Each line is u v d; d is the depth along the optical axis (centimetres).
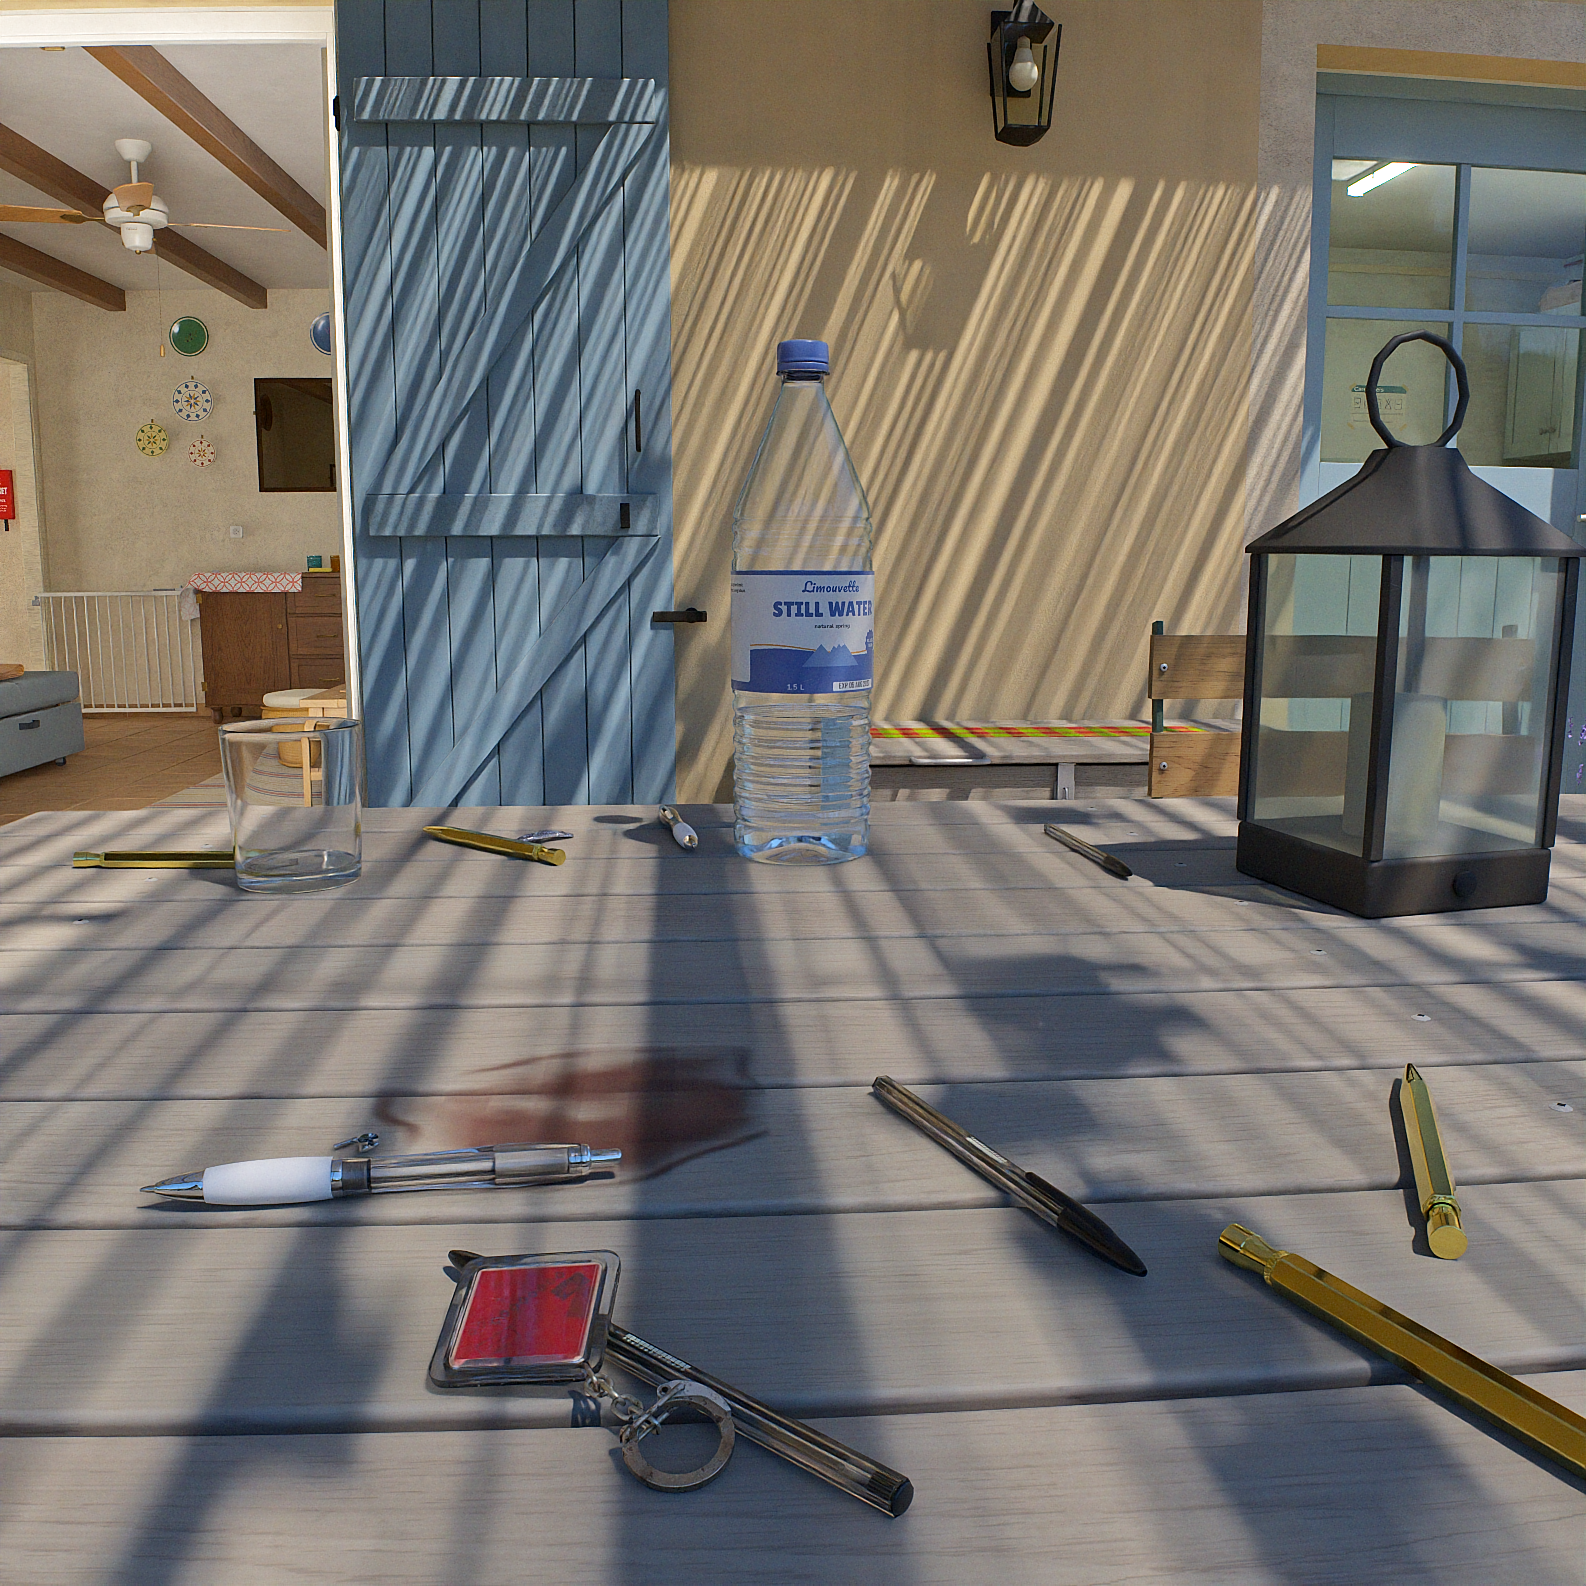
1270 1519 26.7
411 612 303.3
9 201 584.9
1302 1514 26.9
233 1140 44.6
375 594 302.0
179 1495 27.3
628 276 294.2
